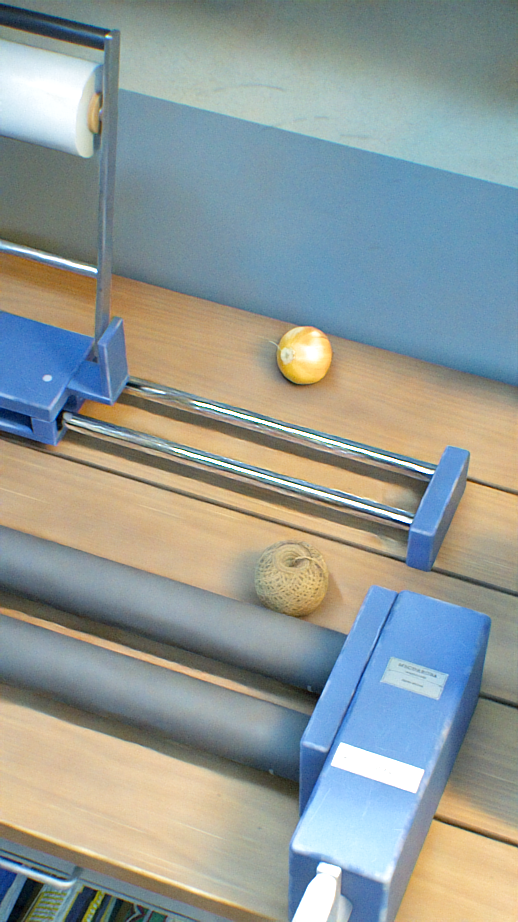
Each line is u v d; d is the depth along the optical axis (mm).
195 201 2103
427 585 1934
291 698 1836
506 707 1832
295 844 1547
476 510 2004
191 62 1940
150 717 1735
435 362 2162
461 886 1699
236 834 1732
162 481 2025
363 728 1625
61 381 2007
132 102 2018
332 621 1900
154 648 1874
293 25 1849
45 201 2201
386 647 1684
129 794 1760
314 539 1973
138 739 1801
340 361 2153
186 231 2148
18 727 1808
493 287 2030
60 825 1736
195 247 2164
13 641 1769
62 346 2043
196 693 1731
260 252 2128
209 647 1798
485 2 1740
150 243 2189
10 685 1794
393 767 1597
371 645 1697
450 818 1748
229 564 1948
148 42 1941
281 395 2115
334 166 1979
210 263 2176
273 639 1777
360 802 1574
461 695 1655
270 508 2001
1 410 2050
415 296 2088
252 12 1856
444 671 1667
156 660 1864
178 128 2023
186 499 2008
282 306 2187
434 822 1744
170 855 1716
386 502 2010
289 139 1973
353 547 1971
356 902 1578
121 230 2190
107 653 1765
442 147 1900
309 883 1584
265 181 2036
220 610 1796
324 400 2111
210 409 2027
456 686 1656
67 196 2179
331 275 2113
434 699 1646
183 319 2197
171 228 2154
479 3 1744
